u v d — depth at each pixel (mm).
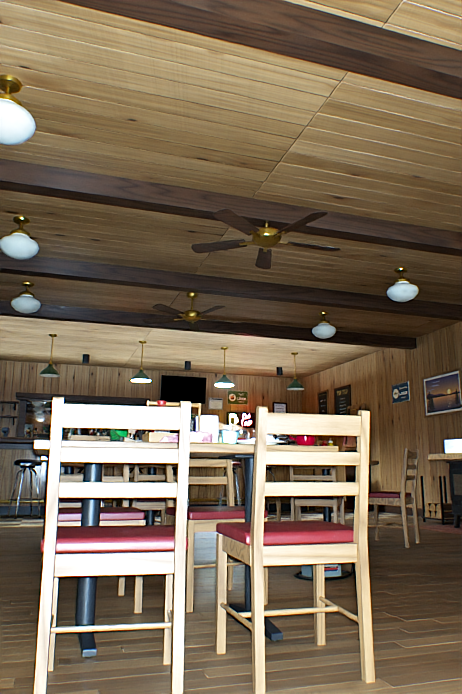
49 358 10585
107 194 3947
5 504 8074
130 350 9829
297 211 4406
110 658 1980
